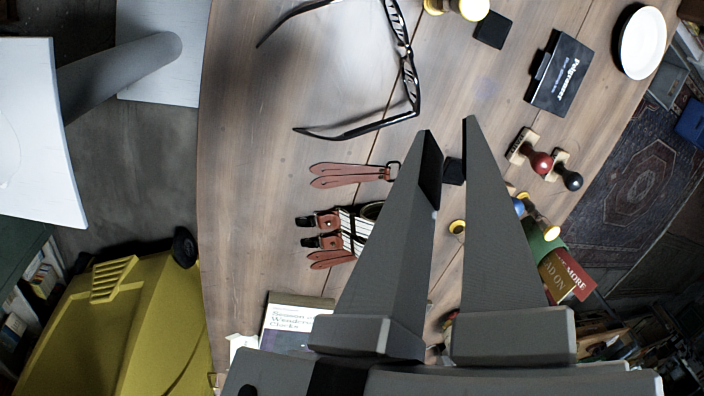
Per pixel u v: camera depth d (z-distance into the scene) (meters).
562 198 0.531
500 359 0.056
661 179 2.039
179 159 1.255
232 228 0.434
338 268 0.526
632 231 2.411
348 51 0.318
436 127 0.396
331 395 0.053
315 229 0.464
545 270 0.471
